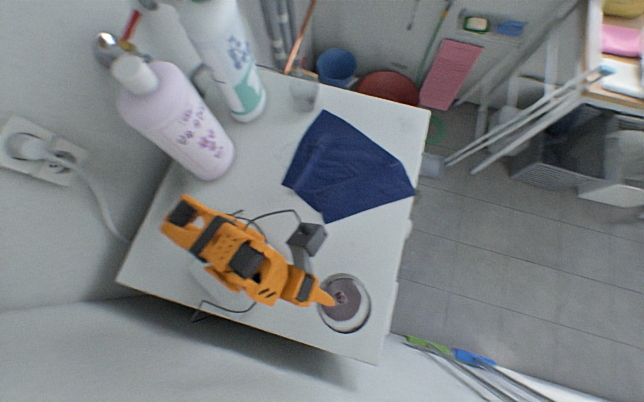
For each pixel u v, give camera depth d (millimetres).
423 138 639
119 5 466
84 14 417
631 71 929
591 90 914
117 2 461
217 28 410
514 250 1553
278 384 452
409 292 1487
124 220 607
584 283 1504
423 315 1454
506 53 1432
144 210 660
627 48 956
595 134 1513
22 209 407
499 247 1558
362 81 1708
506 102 1743
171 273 550
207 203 592
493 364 1145
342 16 1499
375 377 635
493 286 1497
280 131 642
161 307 679
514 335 1428
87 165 488
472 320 1448
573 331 1435
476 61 1527
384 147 631
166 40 585
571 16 1141
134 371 364
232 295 524
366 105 663
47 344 366
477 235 1577
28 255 433
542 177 1550
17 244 414
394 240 570
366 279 548
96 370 341
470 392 749
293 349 660
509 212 1616
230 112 656
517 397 852
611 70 838
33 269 446
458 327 1438
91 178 472
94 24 435
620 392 1357
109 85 487
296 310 531
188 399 338
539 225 1595
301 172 585
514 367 1386
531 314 1458
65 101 425
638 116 1565
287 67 987
